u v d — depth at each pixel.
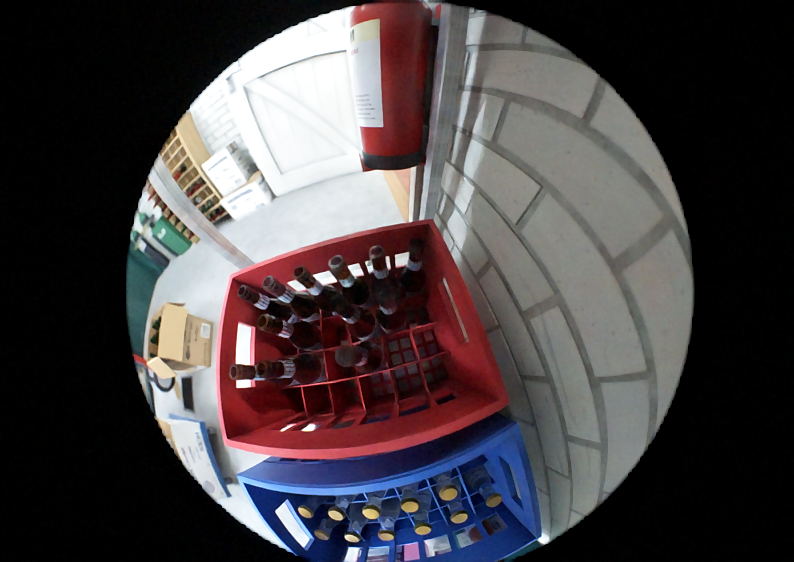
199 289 0.581
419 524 0.101
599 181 0.066
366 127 0.216
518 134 0.119
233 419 0.115
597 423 0.081
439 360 0.384
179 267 0.655
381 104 0.171
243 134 0.442
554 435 0.146
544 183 0.123
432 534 0.109
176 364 0.231
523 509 0.079
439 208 0.401
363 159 0.298
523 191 0.151
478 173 0.214
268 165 0.719
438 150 0.218
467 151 0.214
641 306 0.052
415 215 0.553
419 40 0.074
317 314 0.325
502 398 0.143
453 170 0.275
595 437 0.076
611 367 0.080
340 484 0.096
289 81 0.331
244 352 0.475
